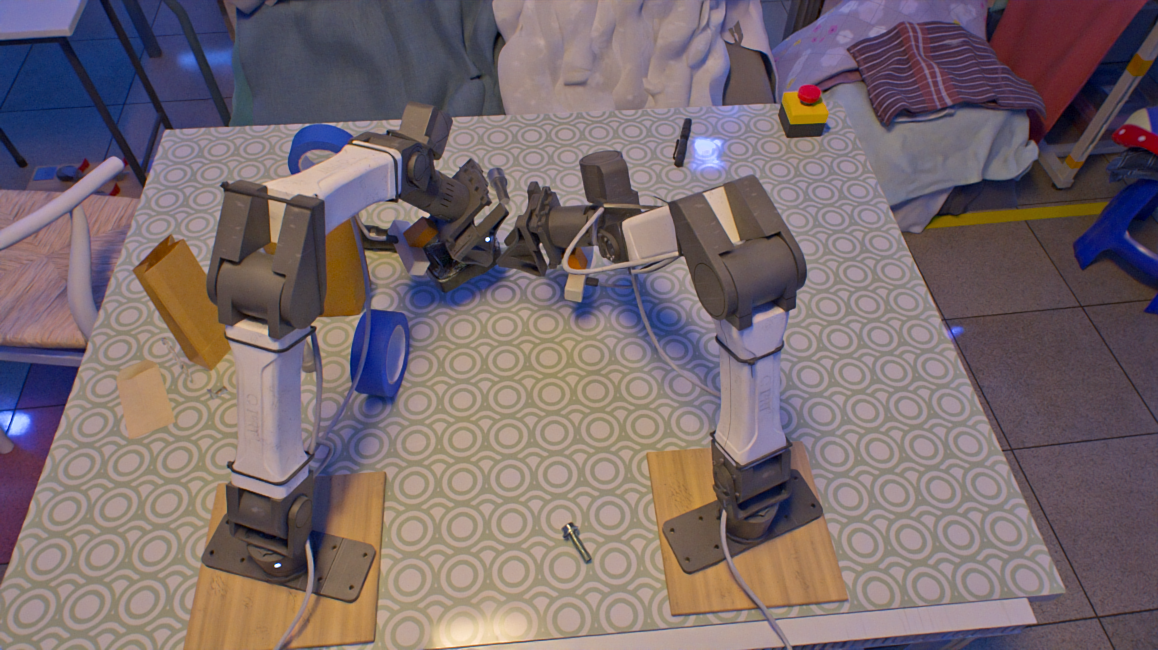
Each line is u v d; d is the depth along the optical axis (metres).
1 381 2.151
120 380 1.103
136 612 0.914
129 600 0.922
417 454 1.044
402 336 1.099
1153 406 2.166
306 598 0.879
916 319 1.197
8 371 2.171
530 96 1.898
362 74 1.903
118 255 1.774
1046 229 2.574
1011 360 2.252
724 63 1.939
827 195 1.359
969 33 2.458
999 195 2.593
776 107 1.505
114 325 1.164
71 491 1.004
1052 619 1.809
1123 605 1.832
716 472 0.901
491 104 1.933
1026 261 2.487
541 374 1.124
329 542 0.949
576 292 1.101
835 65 2.434
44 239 1.831
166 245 1.002
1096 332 2.319
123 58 3.055
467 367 1.129
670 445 1.058
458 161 1.396
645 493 1.015
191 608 0.910
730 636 0.912
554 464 1.038
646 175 1.382
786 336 1.173
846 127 1.472
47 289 1.742
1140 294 2.411
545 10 1.855
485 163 1.394
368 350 1.013
